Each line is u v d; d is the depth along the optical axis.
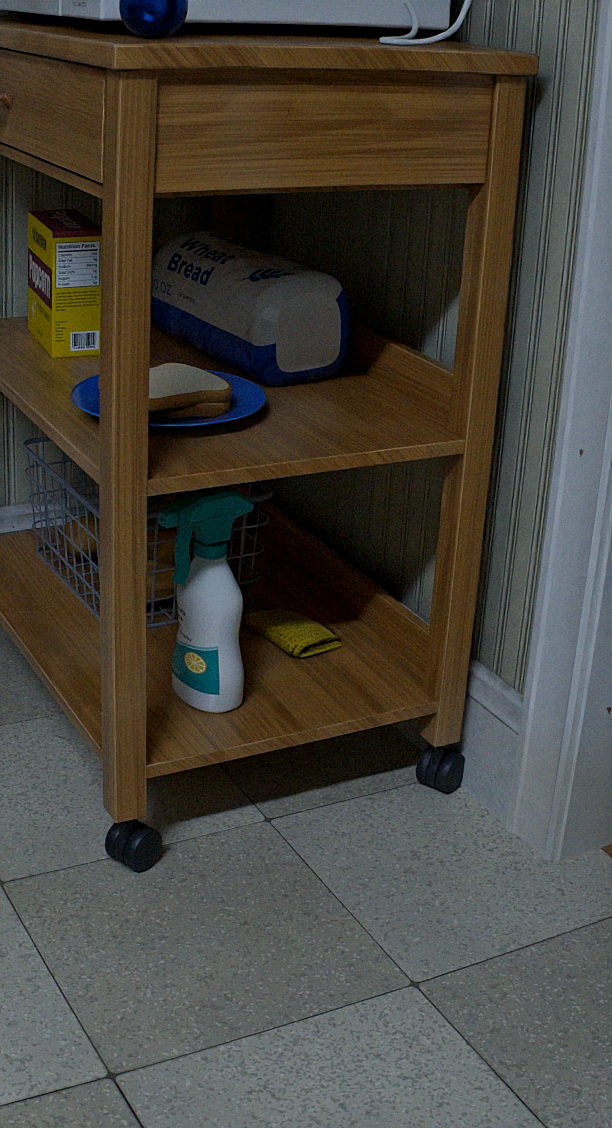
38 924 1.373
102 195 1.205
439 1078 1.209
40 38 1.256
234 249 1.644
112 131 1.154
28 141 1.353
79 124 1.221
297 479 1.931
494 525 1.541
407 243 1.603
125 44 1.108
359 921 1.411
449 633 1.534
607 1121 1.164
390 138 1.274
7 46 1.347
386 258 1.647
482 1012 1.292
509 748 1.552
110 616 1.330
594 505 1.366
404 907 1.436
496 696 1.569
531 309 1.422
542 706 1.489
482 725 1.593
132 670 1.359
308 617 1.739
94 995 1.283
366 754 1.706
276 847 1.521
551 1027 1.276
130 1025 1.250
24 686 1.807
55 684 1.552
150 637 1.667
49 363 1.618
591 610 1.401
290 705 1.541
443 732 1.587
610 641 1.425
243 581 1.823
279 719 1.512
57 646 1.633
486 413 1.443
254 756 1.688
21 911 1.390
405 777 1.664
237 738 1.472
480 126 1.314
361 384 1.600
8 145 1.437
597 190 1.280
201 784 1.626
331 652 1.659
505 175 1.342
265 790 1.622
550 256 1.380
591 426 1.350
